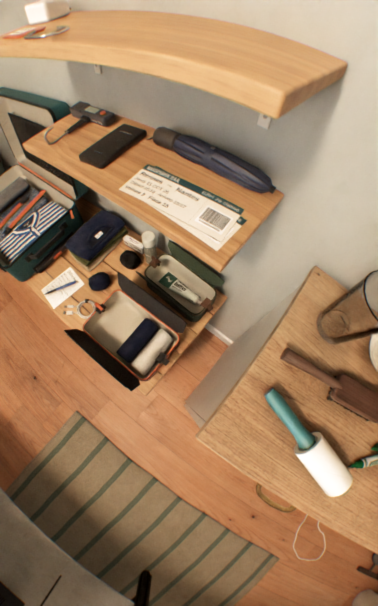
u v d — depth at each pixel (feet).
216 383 2.270
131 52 0.478
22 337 4.263
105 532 3.125
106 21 0.664
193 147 1.240
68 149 1.427
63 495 3.318
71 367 4.110
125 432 3.769
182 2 0.671
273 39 0.576
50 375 4.046
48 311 4.452
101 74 1.313
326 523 0.974
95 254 2.763
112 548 3.021
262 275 2.123
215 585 2.781
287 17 0.545
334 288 1.463
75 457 3.566
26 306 4.477
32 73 1.640
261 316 2.727
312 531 3.116
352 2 0.375
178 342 2.426
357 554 2.844
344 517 0.978
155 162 1.365
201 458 3.645
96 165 1.315
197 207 1.234
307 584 2.701
